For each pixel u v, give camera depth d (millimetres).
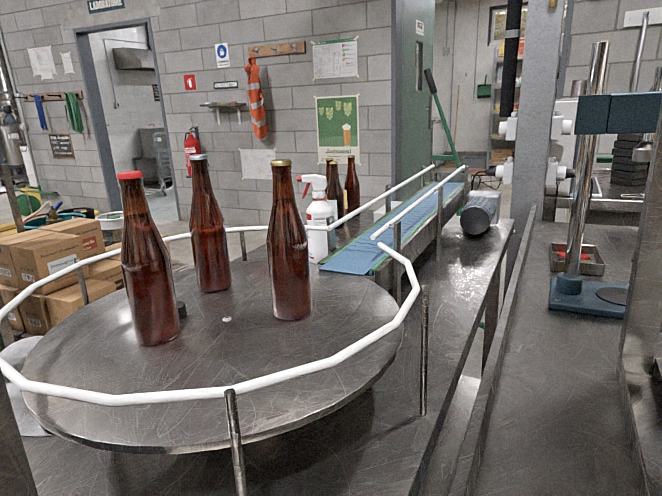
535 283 1063
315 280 806
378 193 4155
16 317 2498
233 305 723
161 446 433
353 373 529
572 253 942
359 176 4188
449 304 979
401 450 585
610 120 839
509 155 7667
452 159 2330
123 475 570
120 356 592
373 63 3830
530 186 1562
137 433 451
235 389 401
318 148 4288
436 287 1067
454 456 1434
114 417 477
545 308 941
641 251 640
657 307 652
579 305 912
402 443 597
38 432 652
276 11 4074
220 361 568
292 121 4326
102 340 635
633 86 3036
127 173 560
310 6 3925
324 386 508
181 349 601
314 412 468
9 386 672
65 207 6245
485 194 1487
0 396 287
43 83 5697
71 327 678
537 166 1534
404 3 3805
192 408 483
